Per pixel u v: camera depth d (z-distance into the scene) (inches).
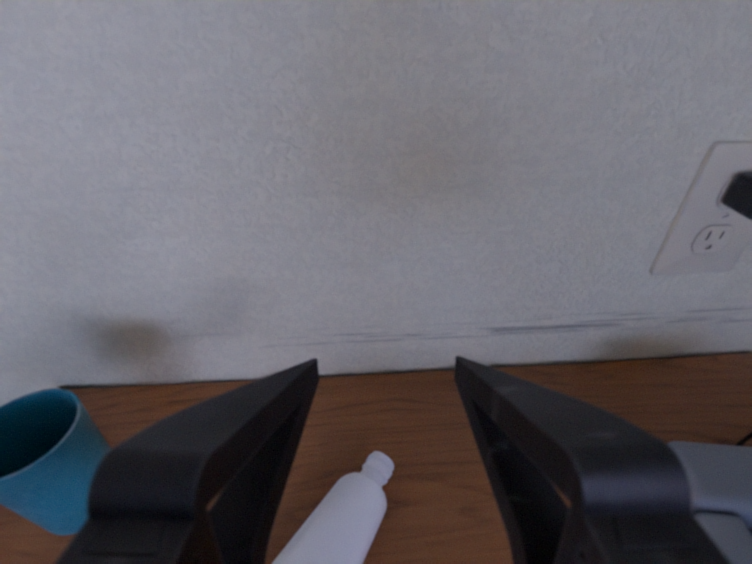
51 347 14.49
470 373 4.86
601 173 11.63
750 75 10.17
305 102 9.92
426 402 15.05
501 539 11.16
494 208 12.13
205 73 9.37
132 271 12.68
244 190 11.25
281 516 11.70
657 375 16.05
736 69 10.05
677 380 15.82
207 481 2.69
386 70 9.59
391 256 12.98
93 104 9.61
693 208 12.34
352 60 9.41
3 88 9.24
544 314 15.08
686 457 11.13
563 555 2.81
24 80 9.18
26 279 12.59
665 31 9.43
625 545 2.35
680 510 2.54
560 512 3.73
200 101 9.74
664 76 10.06
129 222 11.61
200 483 2.60
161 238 12.01
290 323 14.51
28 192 10.84
